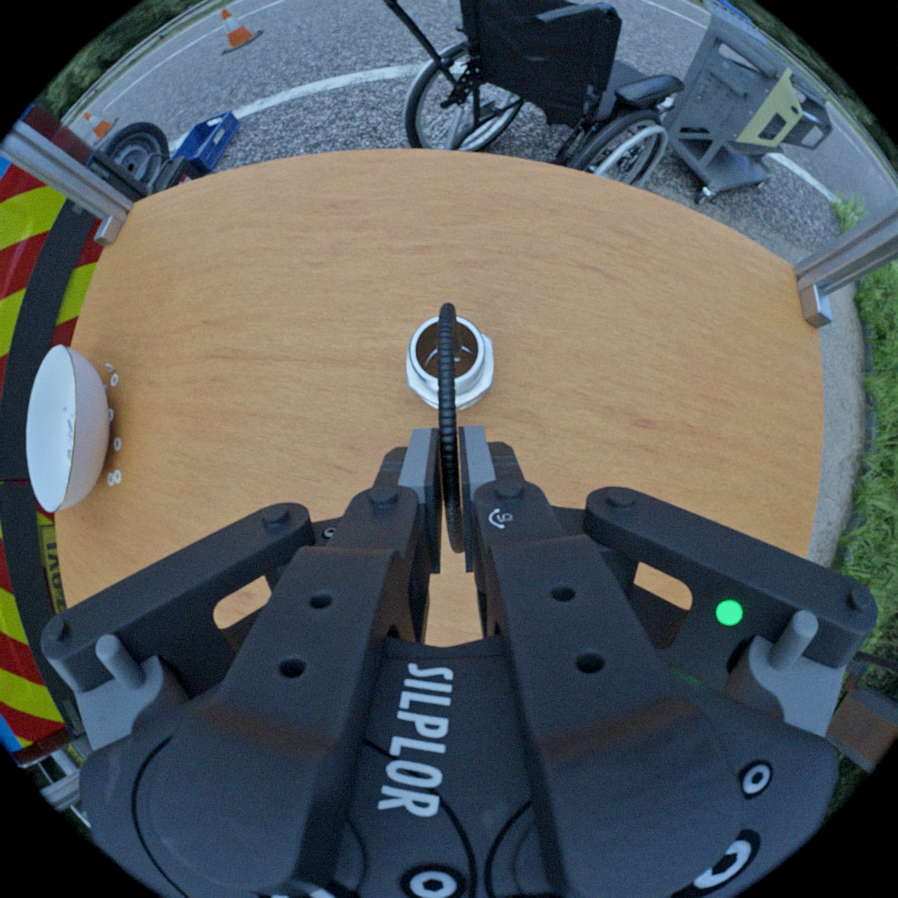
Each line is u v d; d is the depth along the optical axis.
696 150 1.005
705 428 0.288
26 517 0.468
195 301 0.324
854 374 1.030
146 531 0.319
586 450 0.295
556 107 0.643
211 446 0.316
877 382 0.889
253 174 0.328
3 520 0.360
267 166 0.327
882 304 0.846
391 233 0.312
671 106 0.647
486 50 0.554
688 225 0.295
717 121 0.688
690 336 0.292
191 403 0.319
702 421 0.289
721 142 0.764
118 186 0.569
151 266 0.334
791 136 0.583
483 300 0.304
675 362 0.292
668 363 0.293
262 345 0.316
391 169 0.316
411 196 0.313
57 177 0.142
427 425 0.304
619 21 0.238
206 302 0.323
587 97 0.520
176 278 0.328
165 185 1.037
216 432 0.316
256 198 0.325
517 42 0.468
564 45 0.400
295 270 0.317
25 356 0.432
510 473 0.083
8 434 0.397
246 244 0.323
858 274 0.167
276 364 0.314
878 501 0.800
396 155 0.316
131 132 0.768
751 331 0.287
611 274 0.298
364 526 0.057
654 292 0.295
